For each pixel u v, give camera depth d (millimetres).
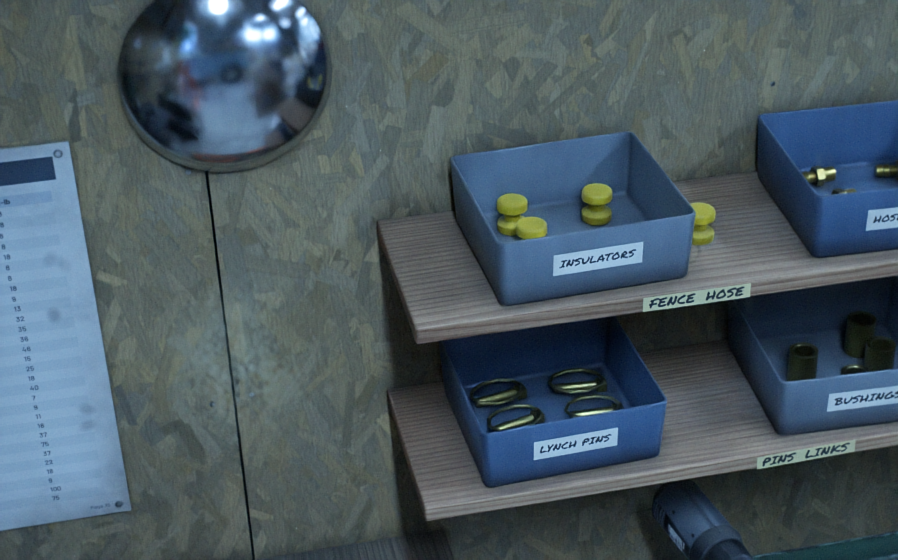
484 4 1646
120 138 1636
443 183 1741
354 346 1823
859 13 1743
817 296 1899
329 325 1802
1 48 1563
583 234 1563
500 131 1724
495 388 1848
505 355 1845
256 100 1605
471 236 1667
